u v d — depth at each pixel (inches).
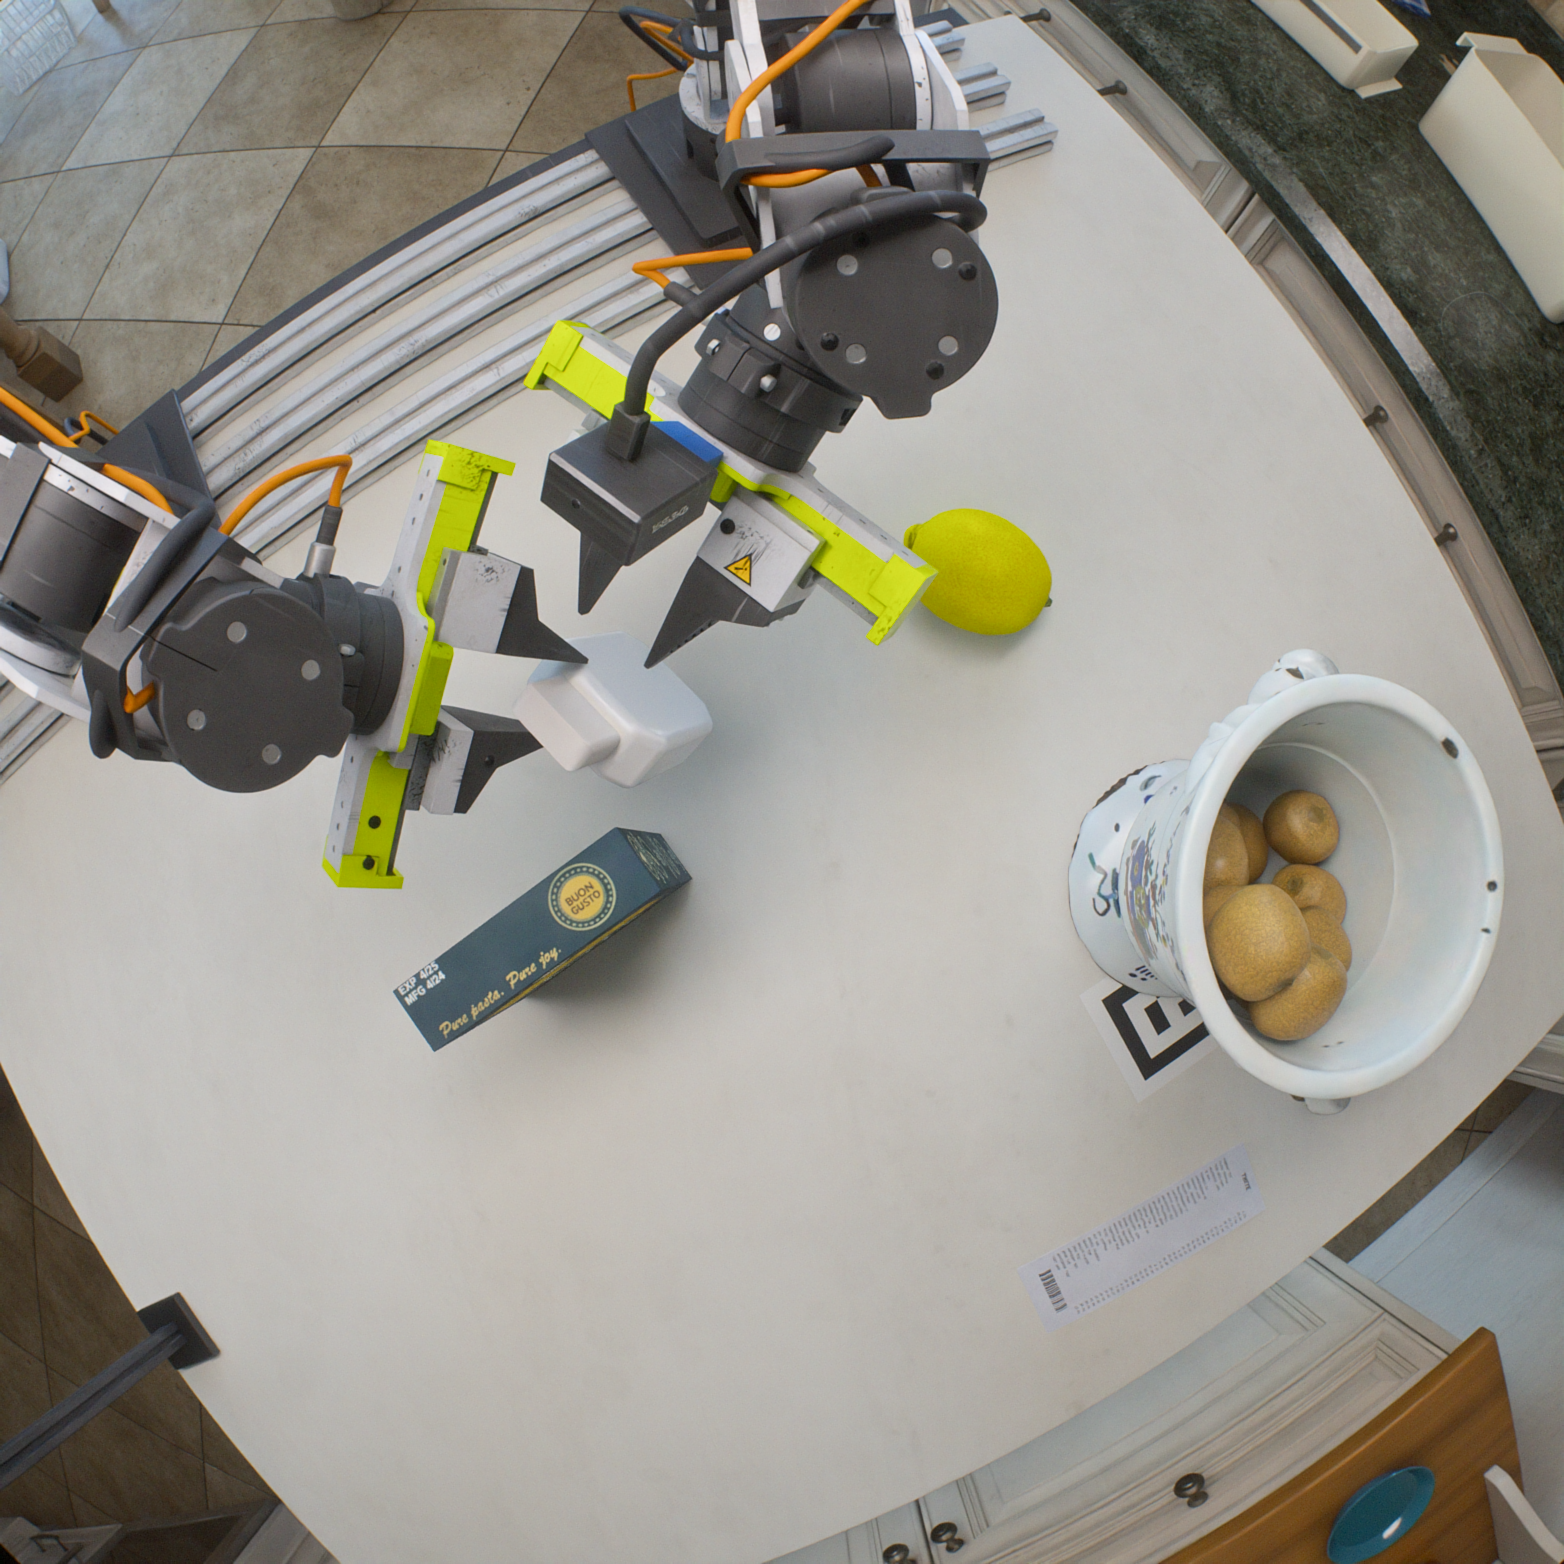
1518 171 23.05
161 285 62.39
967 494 26.17
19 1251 56.15
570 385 15.35
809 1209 24.70
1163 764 25.36
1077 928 25.16
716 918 25.22
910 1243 24.67
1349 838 20.87
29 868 24.81
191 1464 55.16
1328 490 26.49
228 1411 23.59
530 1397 24.05
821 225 9.85
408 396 26.10
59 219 62.99
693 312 10.73
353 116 63.79
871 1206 24.74
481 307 25.13
